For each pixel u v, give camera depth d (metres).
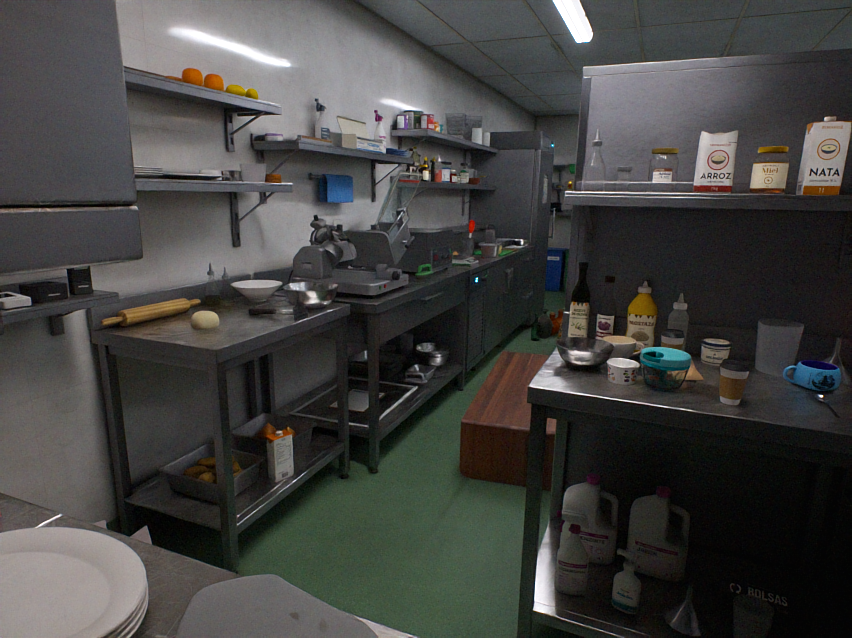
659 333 1.856
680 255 1.805
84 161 0.195
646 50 4.401
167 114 2.219
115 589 0.634
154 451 2.334
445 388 4.001
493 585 1.997
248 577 0.701
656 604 1.684
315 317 2.293
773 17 3.555
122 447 2.120
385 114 3.895
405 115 3.969
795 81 1.594
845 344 1.658
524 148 5.448
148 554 0.751
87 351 2.008
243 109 2.461
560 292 8.037
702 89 1.686
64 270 1.899
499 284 4.542
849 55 1.535
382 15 3.640
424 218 4.728
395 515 2.418
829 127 1.473
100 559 0.683
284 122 2.891
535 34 4.011
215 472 2.267
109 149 0.204
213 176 2.096
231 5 2.472
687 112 1.713
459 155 5.358
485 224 5.761
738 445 1.334
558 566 1.709
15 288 1.748
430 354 3.740
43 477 1.907
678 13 3.504
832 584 1.781
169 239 2.291
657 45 4.251
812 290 1.684
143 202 2.159
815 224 1.646
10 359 1.769
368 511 2.445
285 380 3.134
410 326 2.971
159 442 2.353
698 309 1.818
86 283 1.779
